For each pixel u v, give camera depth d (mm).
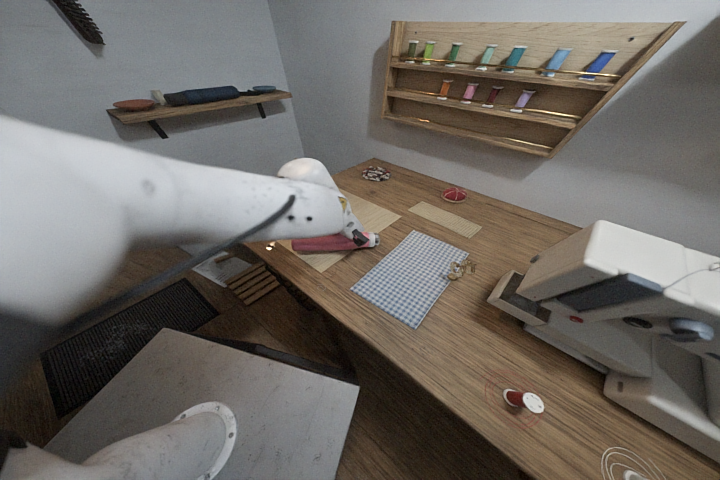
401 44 618
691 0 345
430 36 571
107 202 62
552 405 348
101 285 66
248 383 416
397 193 795
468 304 475
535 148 576
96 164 98
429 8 540
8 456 179
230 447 346
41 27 541
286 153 1295
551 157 555
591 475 294
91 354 959
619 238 271
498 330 435
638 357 336
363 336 422
